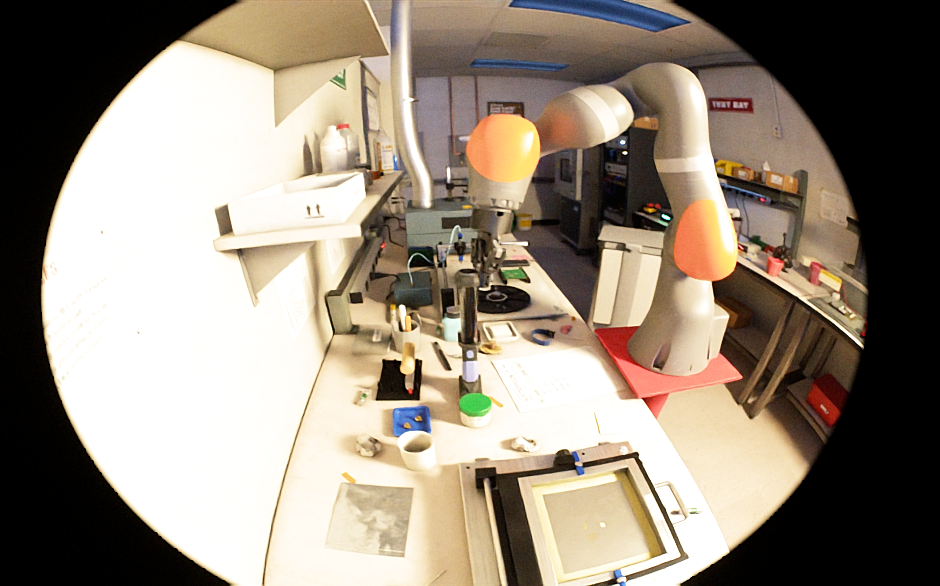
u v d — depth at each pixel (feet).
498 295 4.102
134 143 0.856
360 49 1.835
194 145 1.288
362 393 2.777
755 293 7.393
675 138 1.895
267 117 2.055
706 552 1.096
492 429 2.378
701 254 2.084
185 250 1.326
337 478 1.949
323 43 1.566
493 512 1.510
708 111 7.544
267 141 2.123
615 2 4.315
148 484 0.768
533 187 17.877
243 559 1.078
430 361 3.187
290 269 2.642
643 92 1.847
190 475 1.054
